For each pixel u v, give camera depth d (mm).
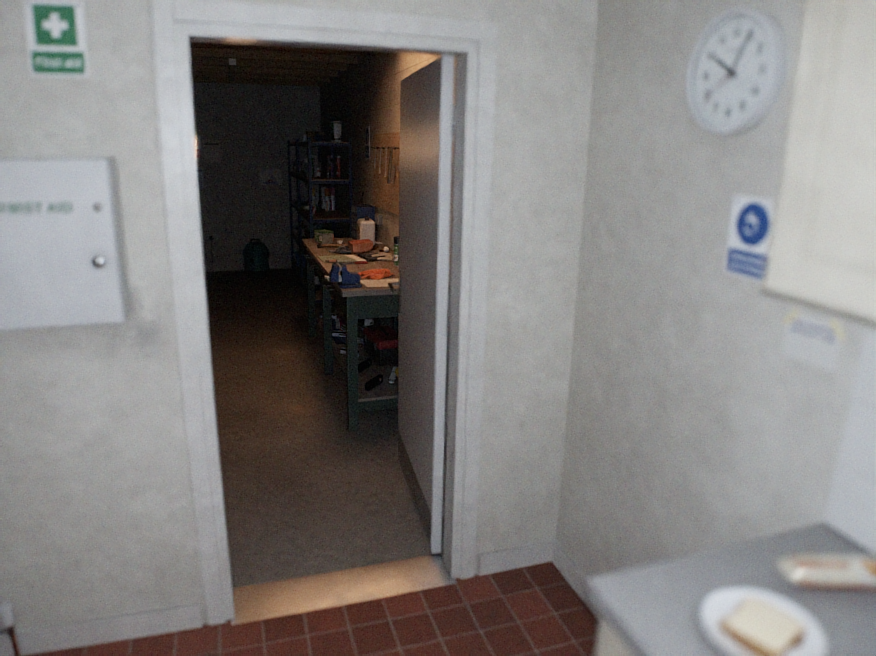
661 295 1868
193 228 1869
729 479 1637
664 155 1809
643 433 1995
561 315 2349
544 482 2534
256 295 7301
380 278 3875
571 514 2483
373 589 2440
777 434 1475
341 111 6935
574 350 2386
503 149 2106
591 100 2156
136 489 2023
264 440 3689
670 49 1746
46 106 1663
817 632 999
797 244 1031
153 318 1901
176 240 1848
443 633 2225
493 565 2550
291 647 2139
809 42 975
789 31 1358
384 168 5090
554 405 2448
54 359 1841
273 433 3783
